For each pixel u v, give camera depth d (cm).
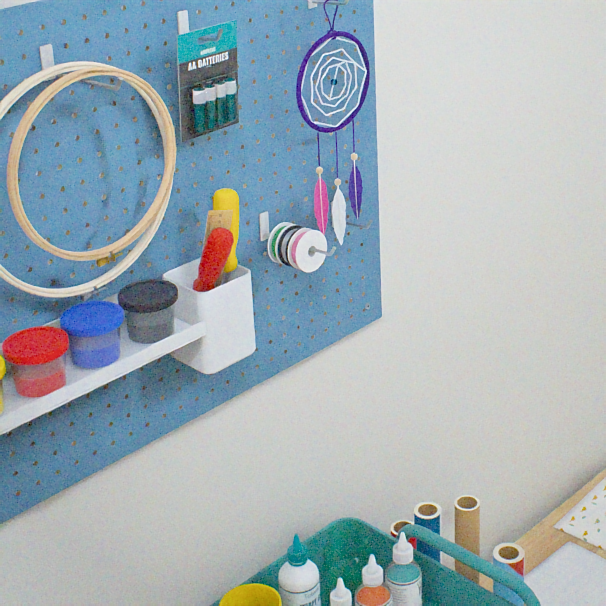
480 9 187.6
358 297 177.0
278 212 160.9
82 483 149.6
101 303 137.7
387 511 198.6
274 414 173.0
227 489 169.2
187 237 150.0
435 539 173.2
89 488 150.6
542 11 200.0
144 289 140.9
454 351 202.7
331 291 172.2
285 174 160.3
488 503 221.4
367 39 166.3
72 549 150.8
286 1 153.6
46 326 132.8
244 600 165.7
